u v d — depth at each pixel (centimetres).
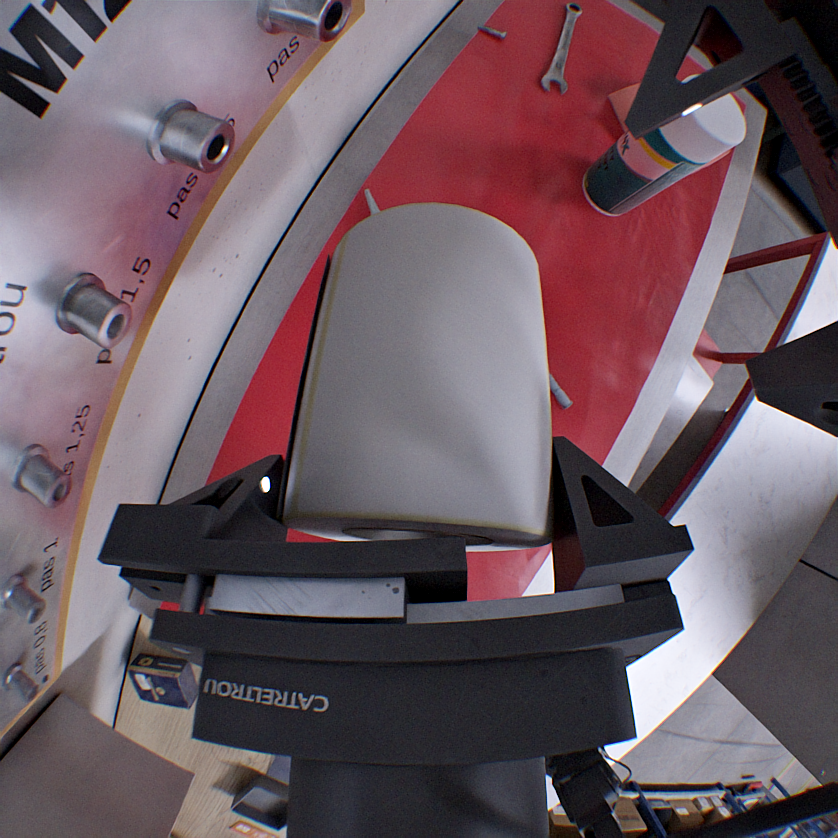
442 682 6.4
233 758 50.9
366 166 37.1
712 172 38.8
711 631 58.1
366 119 36.4
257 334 38.4
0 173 6.7
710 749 164.7
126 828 18.9
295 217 38.2
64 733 23.4
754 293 133.3
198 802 52.3
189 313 29.0
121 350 18.0
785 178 116.3
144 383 27.4
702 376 109.3
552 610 7.5
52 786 17.8
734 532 55.9
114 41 7.3
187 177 15.6
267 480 12.1
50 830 14.0
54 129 7.6
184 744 50.2
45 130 7.3
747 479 54.9
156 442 34.0
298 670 6.7
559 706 5.9
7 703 14.5
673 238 39.5
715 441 56.4
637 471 111.2
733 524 55.7
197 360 34.8
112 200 12.1
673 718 156.5
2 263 8.5
